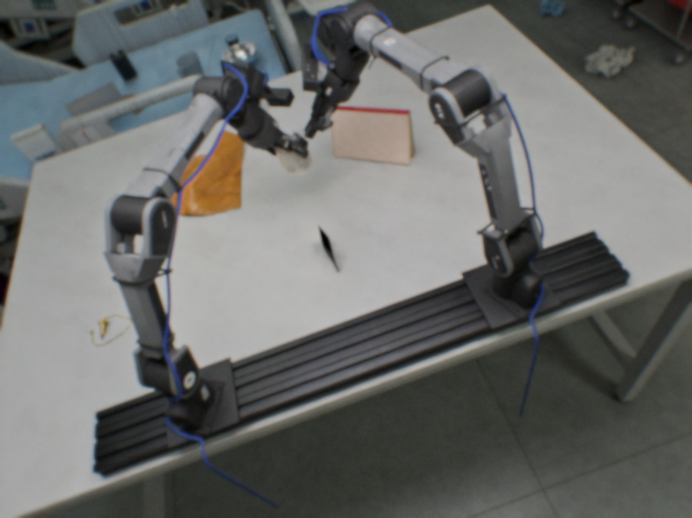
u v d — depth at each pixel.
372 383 0.932
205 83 0.839
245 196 1.320
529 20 3.091
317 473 1.694
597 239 0.987
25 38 3.302
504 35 1.534
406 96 1.445
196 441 0.920
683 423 1.565
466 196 1.167
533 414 1.671
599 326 1.584
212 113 0.816
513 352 1.816
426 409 1.752
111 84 2.064
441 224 1.131
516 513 1.507
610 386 1.677
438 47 1.566
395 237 1.134
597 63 2.647
